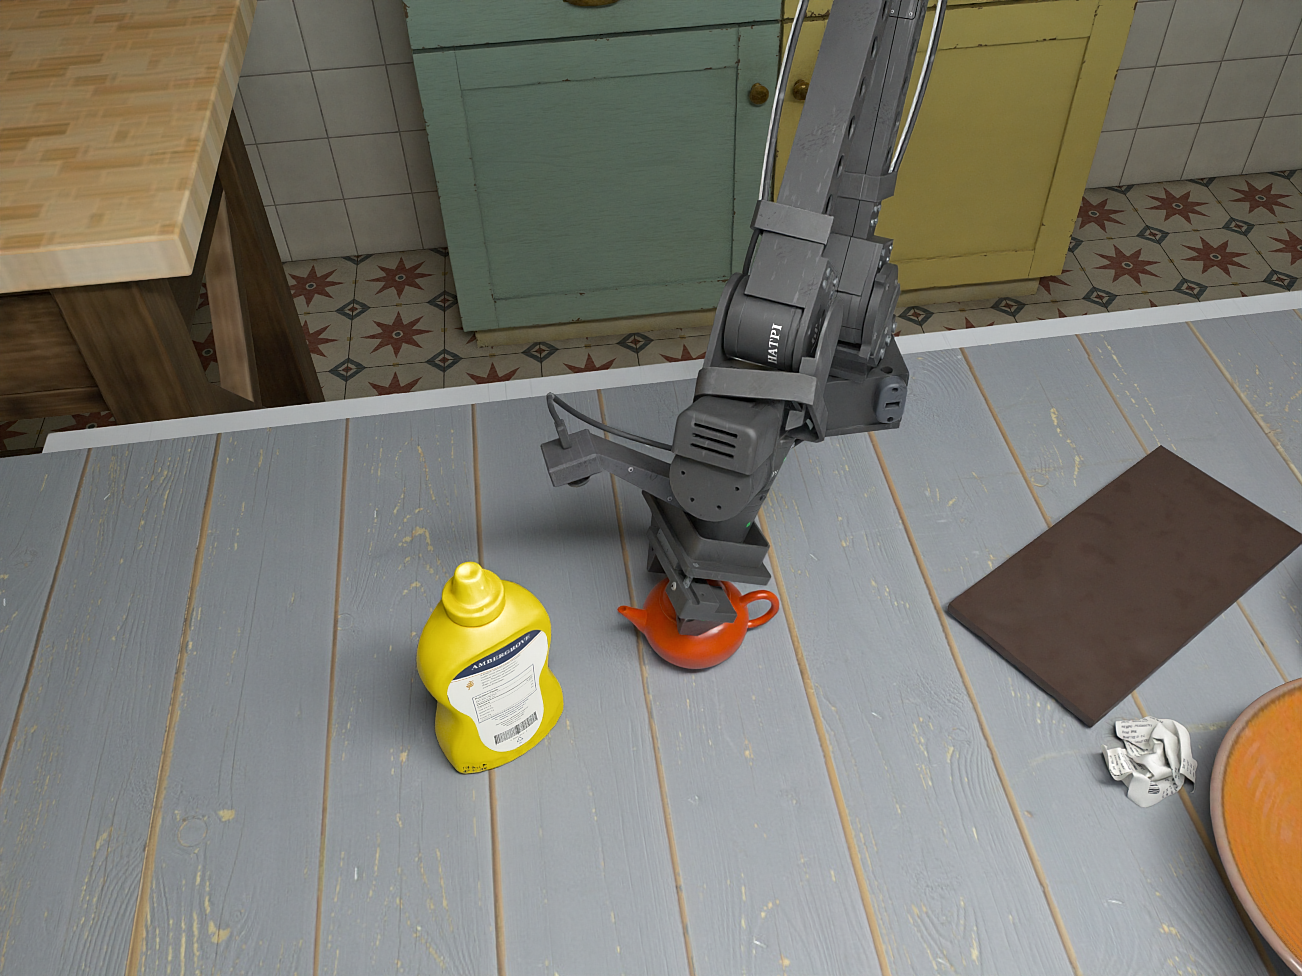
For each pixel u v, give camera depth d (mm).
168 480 1078
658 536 870
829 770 856
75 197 1227
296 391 2009
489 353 2443
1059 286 2534
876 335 965
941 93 2096
